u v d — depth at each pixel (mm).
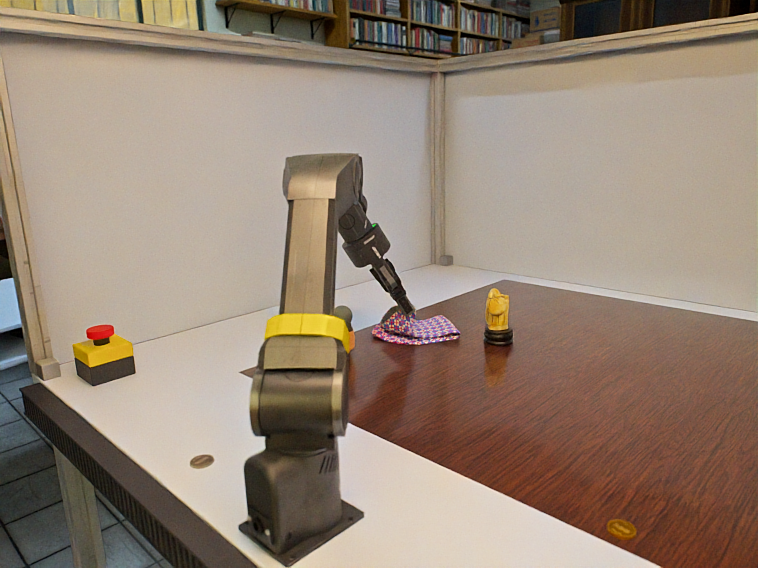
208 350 1020
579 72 1294
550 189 1397
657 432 694
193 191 1104
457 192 1592
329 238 580
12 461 2354
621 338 1016
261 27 4757
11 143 852
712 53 1109
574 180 1350
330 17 4983
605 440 680
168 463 660
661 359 916
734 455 640
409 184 1551
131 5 5812
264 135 1200
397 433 710
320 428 503
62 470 961
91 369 872
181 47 1035
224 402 812
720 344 973
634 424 715
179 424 752
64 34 883
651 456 643
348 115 1359
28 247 888
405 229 1566
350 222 957
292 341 530
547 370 887
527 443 678
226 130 1136
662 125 1195
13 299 1942
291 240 578
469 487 597
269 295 1269
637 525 531
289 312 543
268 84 1189
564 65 1315
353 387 847
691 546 502
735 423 710
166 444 702
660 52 1172
